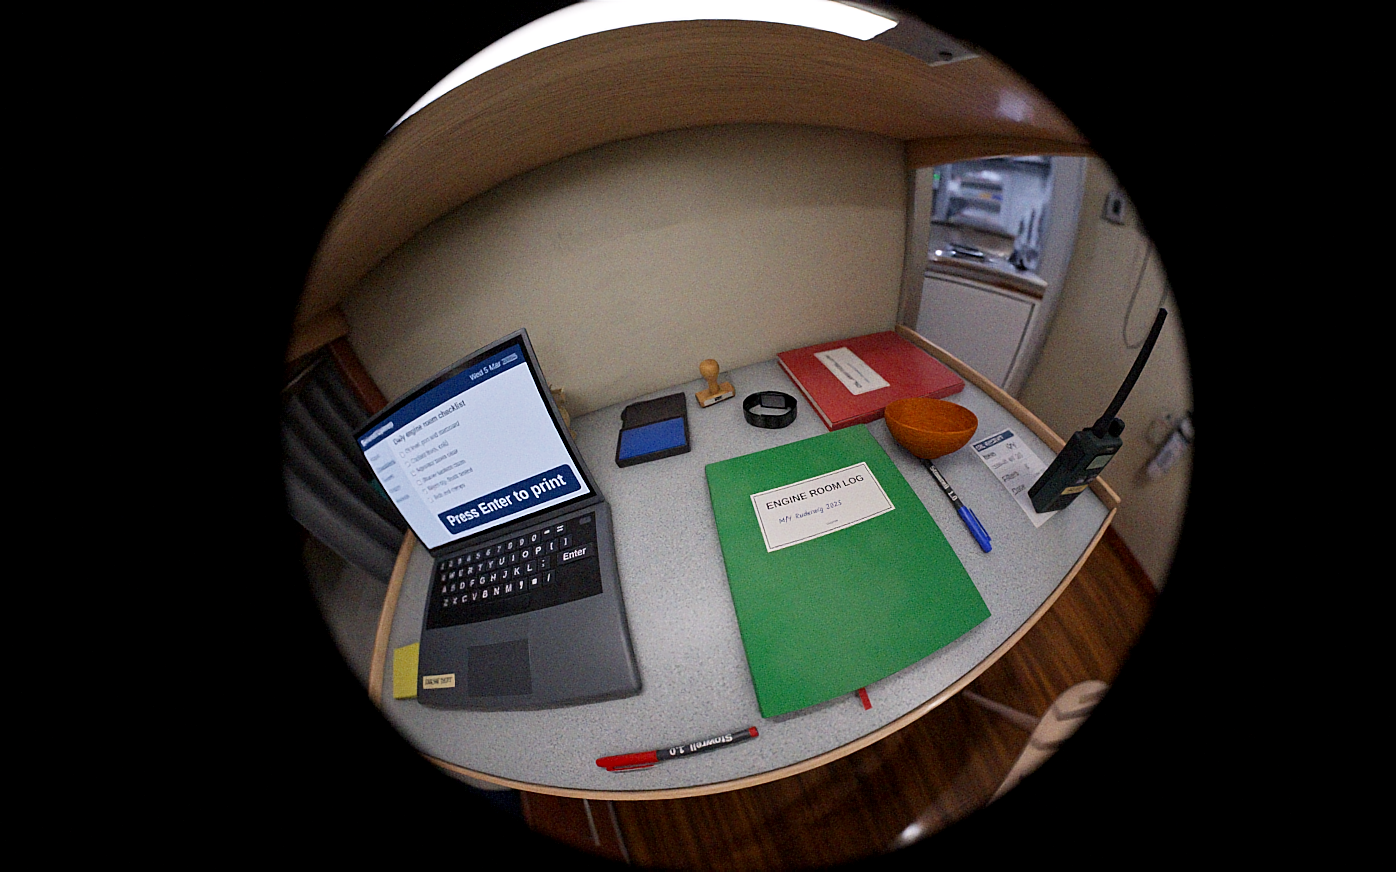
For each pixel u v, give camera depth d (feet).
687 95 0.539
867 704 0.500
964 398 1.319
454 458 0.819
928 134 0.836
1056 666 1.347
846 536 0.845
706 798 1.309
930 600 0.636
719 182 1.088
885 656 0.558
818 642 0.625
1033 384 3.214
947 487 0.935
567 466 0.991
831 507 0.931
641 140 0.863
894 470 0.996
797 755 0.441
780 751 0.456
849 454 1.088
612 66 0.296
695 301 1.466
